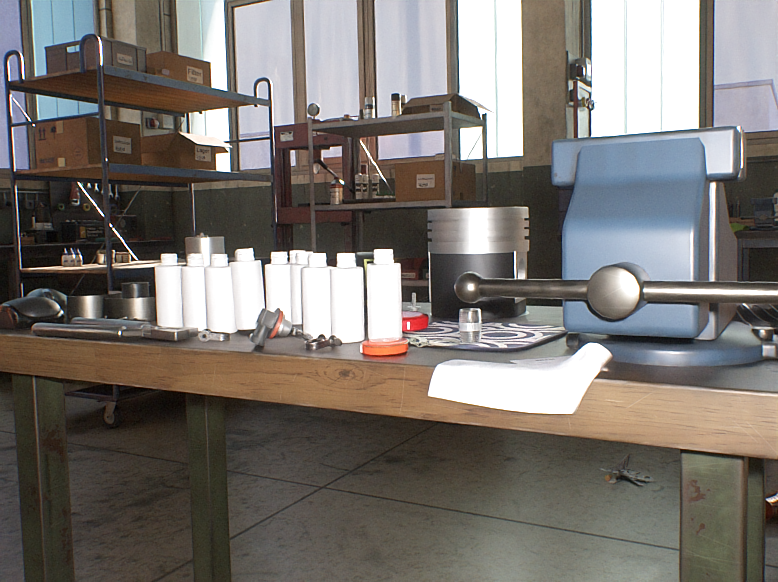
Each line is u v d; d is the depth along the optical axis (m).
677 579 2.010
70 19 6.601
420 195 4.607
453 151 5.790
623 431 0.537
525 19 5.020
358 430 3.560
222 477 1.257
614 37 5.186
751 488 0.836
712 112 4.914
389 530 2.381
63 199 6.364
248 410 4.007
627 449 3.161
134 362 0.772
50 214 6.270
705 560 0.574
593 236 0.505
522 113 5.082
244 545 2.295
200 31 6.954
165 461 3.153
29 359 0.854
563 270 0.518
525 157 5.092
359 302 0.741
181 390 0.743
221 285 0.821
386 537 2.328
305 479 2.884
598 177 0.534
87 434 3.608
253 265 0.812
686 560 0.581
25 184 6.134
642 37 5.098
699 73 4.912
